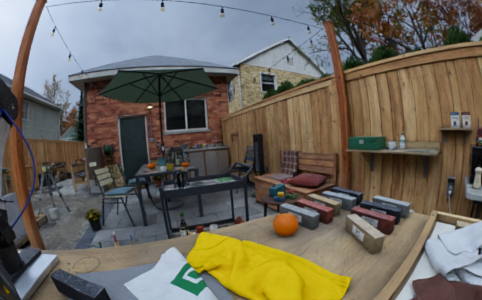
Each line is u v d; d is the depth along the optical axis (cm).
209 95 588.3
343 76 188.1
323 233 41.0
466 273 8.6
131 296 22.8
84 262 30.1
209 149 536.8
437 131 100.1
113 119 476.4
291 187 227.3
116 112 478.3
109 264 31.3
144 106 510.9
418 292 12.9
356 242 33.8
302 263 30.5
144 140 526.8
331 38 182.2
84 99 427.8
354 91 183.1
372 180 175.2
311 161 259.2
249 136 442.5
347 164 196.4
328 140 232.9
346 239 36.1
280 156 326.6
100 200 359.6
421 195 119.2
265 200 185.9
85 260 30.9
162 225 239.9
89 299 17.0
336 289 22.0
